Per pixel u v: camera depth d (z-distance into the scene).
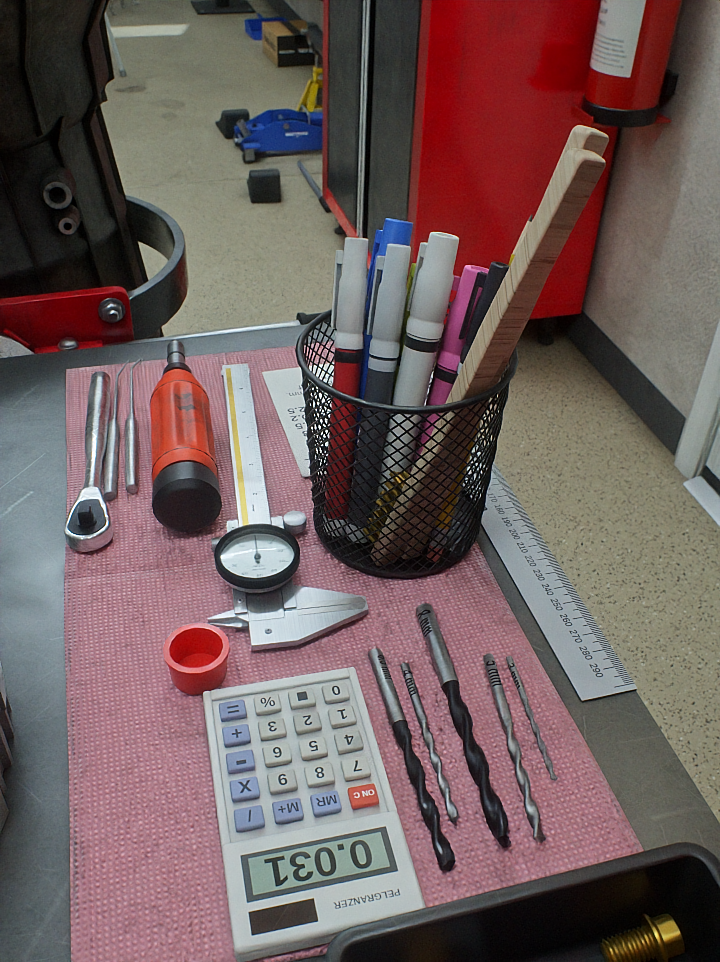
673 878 0.289
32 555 0.440
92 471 0.473
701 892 0.285
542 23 1.802
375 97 2.157
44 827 0.329
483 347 0.355
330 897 0.300
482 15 1.763
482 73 1.833
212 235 2.832
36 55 0.744
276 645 0.391
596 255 2.180
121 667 0.385
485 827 0.331
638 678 1.495
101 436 0.497
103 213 0.896
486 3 1.751
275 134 3.325
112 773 0.345
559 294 2.218
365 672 0.387
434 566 0.429
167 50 4.577
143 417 0.531
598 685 0.384
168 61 4.414
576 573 1.685
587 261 2.180
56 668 0.386
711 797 1.325
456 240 0.388
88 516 0.433
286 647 0.397
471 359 0.361
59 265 0.867
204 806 0.336
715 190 1.719
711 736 1.408
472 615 0.413
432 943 0.272
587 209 2.091
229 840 0.316
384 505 0.399
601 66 1.735
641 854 0.283
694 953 0.291
